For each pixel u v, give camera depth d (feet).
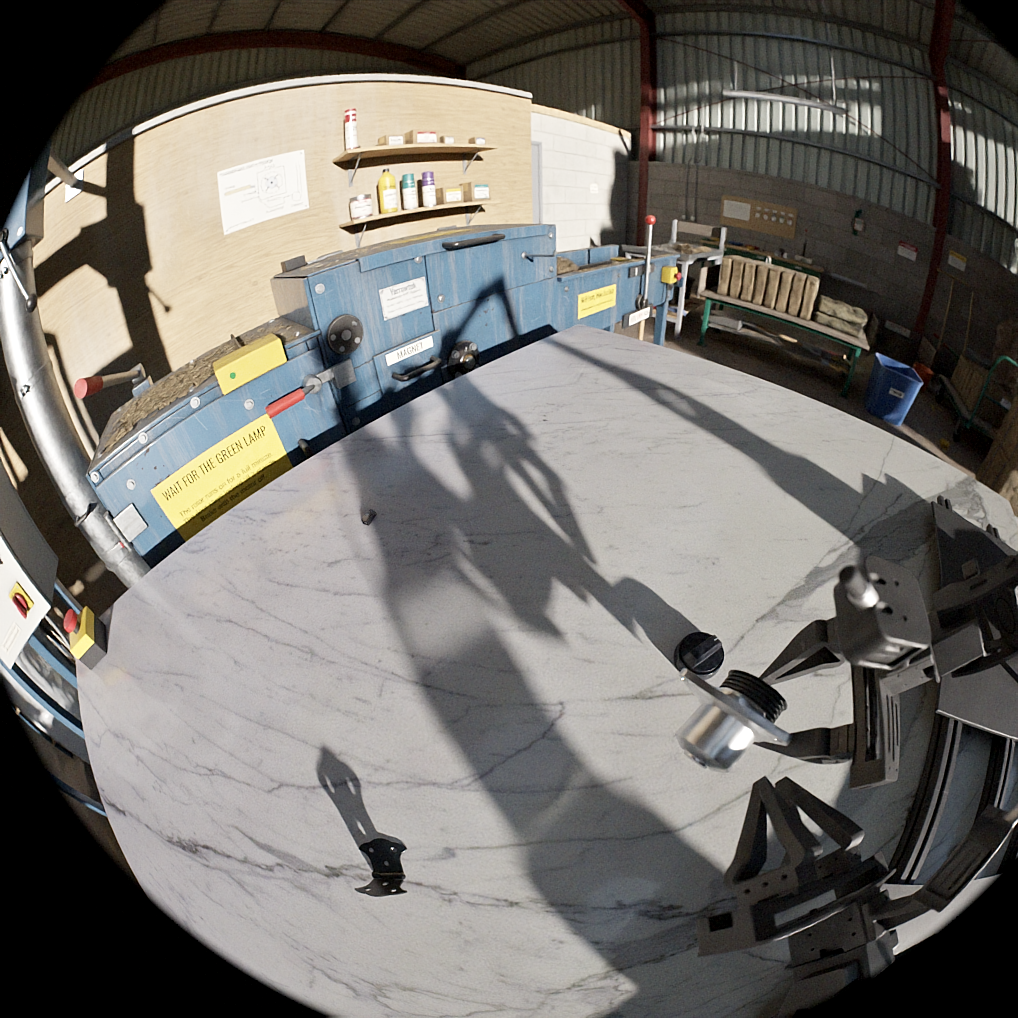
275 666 0.922
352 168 4.069
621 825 0.644
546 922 0.399
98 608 2.218
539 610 1.203
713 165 14.665
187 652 0.843
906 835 0.320
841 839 0.284
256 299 3.896
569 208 14.840
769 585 1.236
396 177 4.737
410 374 2.581
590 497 1.636
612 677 1.010
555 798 0.715
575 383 2.482
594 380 2.518
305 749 0.721
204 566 1.193
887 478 1.686
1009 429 3.895
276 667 0.920
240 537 1.364
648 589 1.262
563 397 2.331
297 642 1.016
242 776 0.563
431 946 0.283
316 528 1.453
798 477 1.718
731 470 1.770
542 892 0.481
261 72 8.121
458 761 0.787
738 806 0.640
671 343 11.054
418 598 1.221
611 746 0.836
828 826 0.331
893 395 7.319
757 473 1.749
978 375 6.286
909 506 1.494
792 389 8.899
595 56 13.636
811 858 0.243
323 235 4.309
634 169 16.506
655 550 1.400
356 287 2.111
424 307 2.629
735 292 9.679
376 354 2.462
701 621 1.147
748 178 13.366
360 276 2.098
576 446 1.929
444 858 0.542
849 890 0.190
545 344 3.052
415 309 2.572
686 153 15.151
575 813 0.679
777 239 14.265
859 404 8.421
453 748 0.818
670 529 1.482
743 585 1.248
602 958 0.287
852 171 10.380
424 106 4.279
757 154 12.998
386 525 1.490
